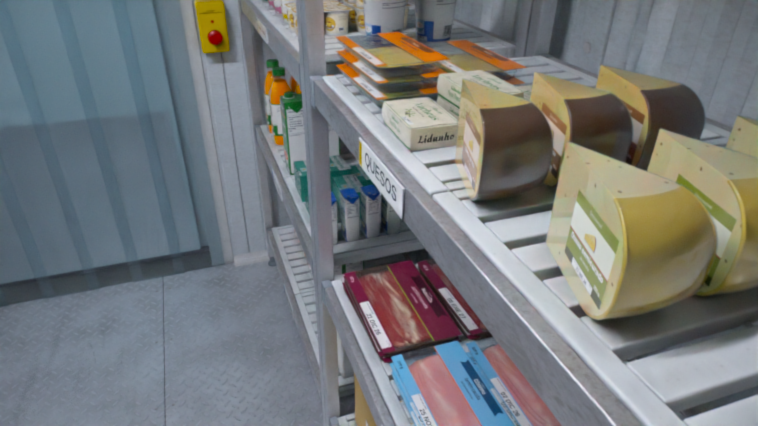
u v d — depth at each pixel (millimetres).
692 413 842
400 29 1064
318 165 995
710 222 343
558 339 365
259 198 2163
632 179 360
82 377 1728
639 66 883
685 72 806
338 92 831
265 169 2021
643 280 334
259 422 1576
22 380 1718
